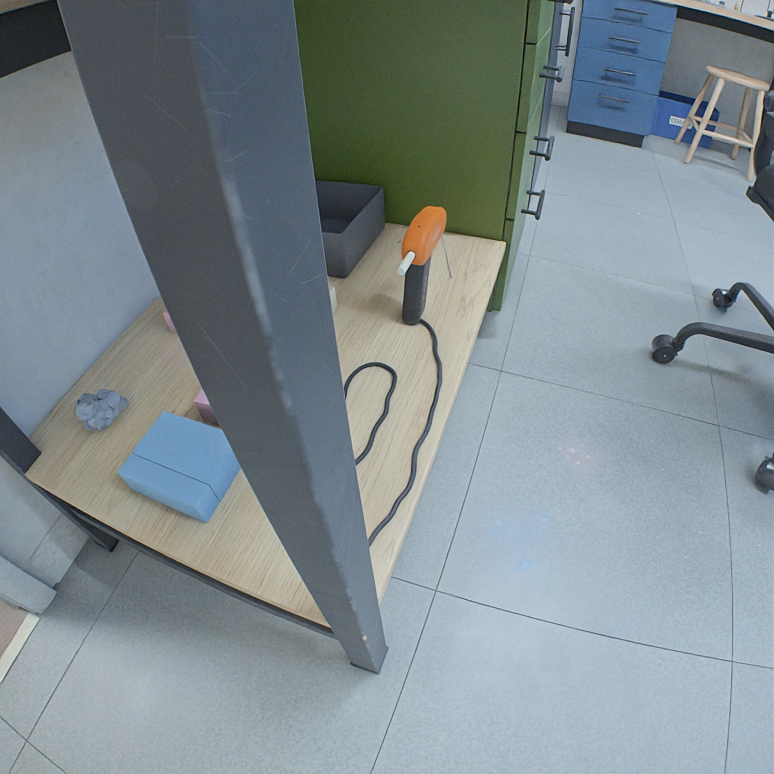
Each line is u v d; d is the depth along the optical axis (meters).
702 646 0.588
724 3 1.641
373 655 0.506
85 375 0.659
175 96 0.081
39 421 0.613
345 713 0.569
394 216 0.905
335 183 0.866
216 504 0.504
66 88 0.494
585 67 1.787
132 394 0.627
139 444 0.518
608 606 0.650
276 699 0.582
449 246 0.851
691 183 1.733
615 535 0.729
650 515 0.748
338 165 0.858
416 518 0.772
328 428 0.192
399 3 0.597
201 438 0.522
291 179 0.117
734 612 0.616
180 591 0.689
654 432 0.867
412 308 0.681
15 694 0.552
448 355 0.656
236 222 0.102
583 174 1.729
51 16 0.385
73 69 0.491
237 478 0.532
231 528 0.489
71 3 0.068
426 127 0.745
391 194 0.870
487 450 0.858
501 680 0.591
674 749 0.496
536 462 0.836
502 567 0.707
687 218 1.495
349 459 0.230
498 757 0.520
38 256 0.547
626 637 0.615
